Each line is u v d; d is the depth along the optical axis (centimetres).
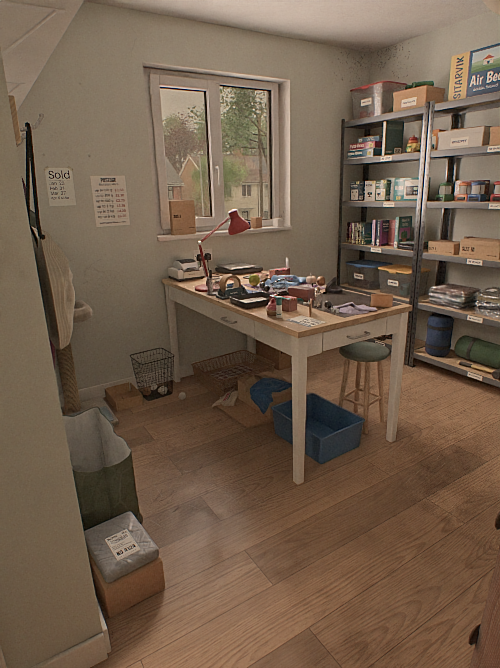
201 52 277.8
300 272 363.4
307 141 336.1
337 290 244.1
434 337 313.7
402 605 142.3
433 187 322.6
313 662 125.7
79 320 244.7
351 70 341.6
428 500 190.2
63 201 256.8
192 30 271.5
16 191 89.1
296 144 331.6
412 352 328.7
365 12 265.9
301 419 193.7
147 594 147.9
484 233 296.7
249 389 269.7
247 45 292.5
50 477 107.5
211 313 248.0
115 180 269.3
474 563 157.2
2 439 99.4
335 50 329.5
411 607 141.5
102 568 140.7
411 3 253.9
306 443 223.3
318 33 300.6
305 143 335.6
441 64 299.4
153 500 196.0
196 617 140.7
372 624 136.4
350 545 167.6
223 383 301.6
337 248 378.5
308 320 193.1
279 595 147.6
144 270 293.1
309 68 321.6
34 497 106.6
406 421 255.4
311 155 341.1
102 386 295.5
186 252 305.8
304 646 130.4
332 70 332.4
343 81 340.1
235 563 161.1
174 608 144.0
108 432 200.2
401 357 220.6
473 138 263.4
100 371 293.8
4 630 110.7
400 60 325.4
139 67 260.8
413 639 131.2
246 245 329.9
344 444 223.6
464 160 298.9
